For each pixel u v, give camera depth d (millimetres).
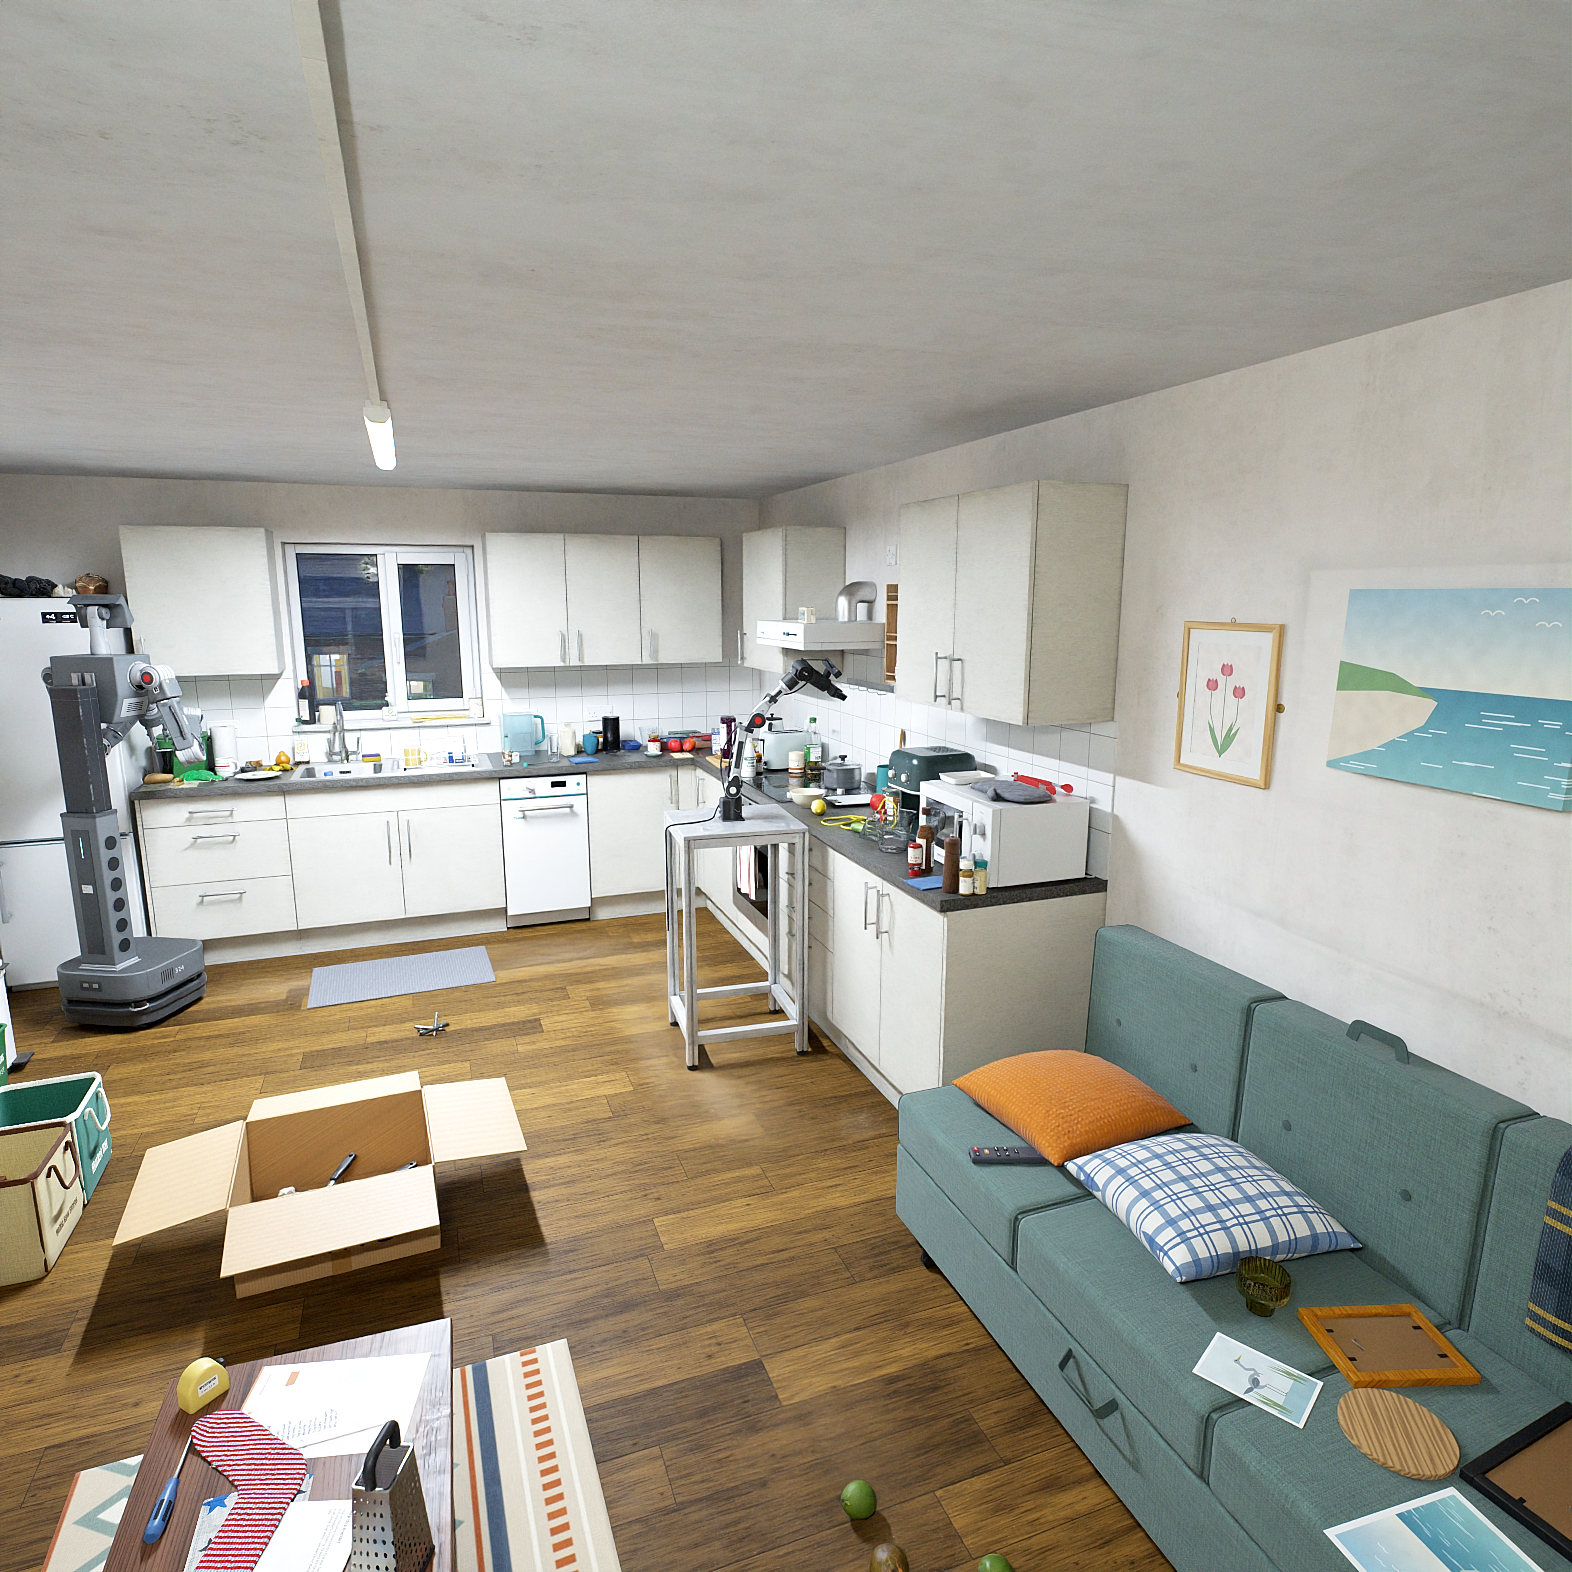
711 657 5583
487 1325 2423
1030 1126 2381
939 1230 2514
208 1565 1401
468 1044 3936
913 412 3047
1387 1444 1563
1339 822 2278
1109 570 2890
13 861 4334
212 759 5064
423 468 4393
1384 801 2168
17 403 2890
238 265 1679
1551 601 1787
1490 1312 1802
